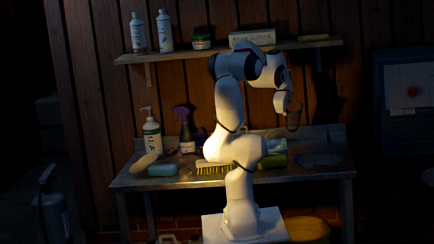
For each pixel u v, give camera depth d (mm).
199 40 3159
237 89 2417
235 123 2450
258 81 2825
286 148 3088
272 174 2870
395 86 2931
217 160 2525
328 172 2813
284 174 2852
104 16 3331
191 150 3254
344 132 3308
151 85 3392
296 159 3005
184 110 3220
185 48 3317
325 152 3091
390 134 2993
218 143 2495
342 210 3371
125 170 3156
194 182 2886
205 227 2662
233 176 2538
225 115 2437
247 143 2495
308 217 3284
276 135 3354
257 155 2500
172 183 2900
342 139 3266
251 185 2565
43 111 6664
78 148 3525
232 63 2435
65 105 3470
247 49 2501
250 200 2563
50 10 3345
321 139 3307
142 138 3442
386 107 2961
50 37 3382
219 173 2962
